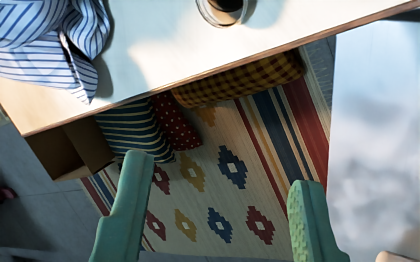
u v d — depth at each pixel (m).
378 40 0.425
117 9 0.392
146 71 0.416
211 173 1.578
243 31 0.333
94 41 0.399
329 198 0.572
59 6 0.353
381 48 0.427
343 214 0.574
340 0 0.280
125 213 0.137
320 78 1.128
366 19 0.278
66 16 0.395
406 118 0.453
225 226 1.711
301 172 1.337
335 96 0.484
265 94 1.249
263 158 1.393
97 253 0.125
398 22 0.406
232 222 1.671
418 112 0.442
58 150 1.883
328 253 0.144
